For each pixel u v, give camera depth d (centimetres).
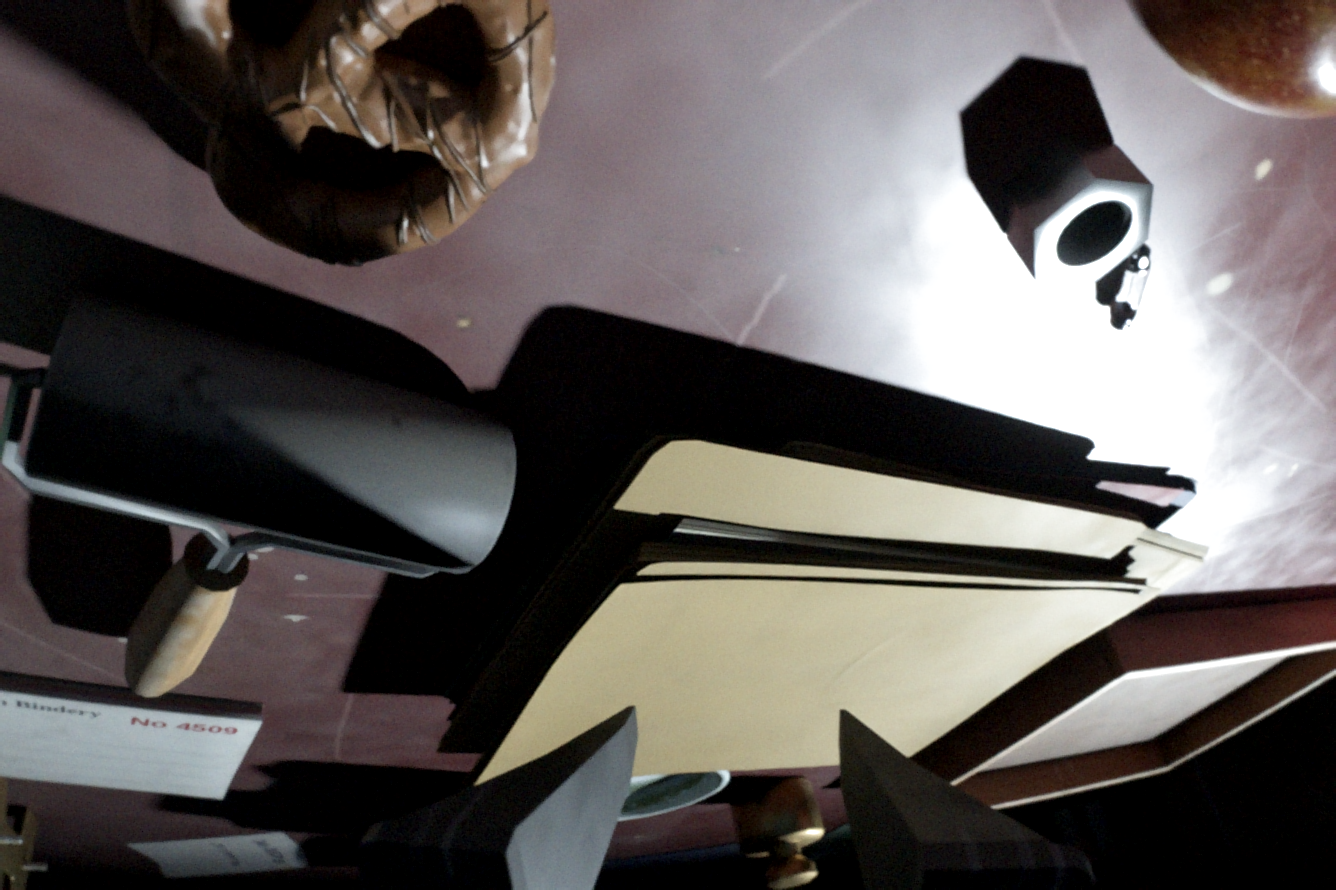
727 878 84.0
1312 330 26.3
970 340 23.3
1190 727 71.6
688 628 26.9
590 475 24.0
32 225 14.9
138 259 16.2
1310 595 51.8
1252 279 23.5
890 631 30.6
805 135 17.1
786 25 15.1
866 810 17.0
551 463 24.2
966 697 39.0
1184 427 29.6
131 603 25.8
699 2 14.5
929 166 18.3
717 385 22.9
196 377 15.7
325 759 39.0
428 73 13.9
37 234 15.1
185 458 15.6
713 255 19.3
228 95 12.6
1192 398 28.1
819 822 54.9
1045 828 221.0
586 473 23.9
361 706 34.8
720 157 17.2
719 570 23.9
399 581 27.6
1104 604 32.7
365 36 12.3
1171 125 18.4
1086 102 17.5
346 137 15.2
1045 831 220.4
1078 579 31.0
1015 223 19.1
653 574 23.2
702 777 46.4
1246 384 28.2
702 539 23.7
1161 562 33.8
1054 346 24.3
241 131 13.1
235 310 17.8
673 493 22.2
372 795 44.3
